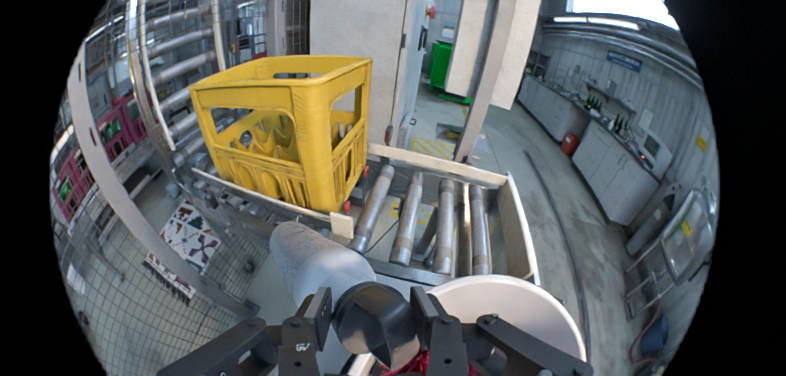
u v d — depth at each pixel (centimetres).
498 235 60.9
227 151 41.0
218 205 44.7
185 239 97.2
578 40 231.4
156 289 63.8
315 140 32.6
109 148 43.8
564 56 299.6
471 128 62.0
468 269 55.5
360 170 65.7
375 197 59.8
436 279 42.9
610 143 148.8
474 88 57.4
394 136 102.0
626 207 122.5
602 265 108.3
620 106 155.0
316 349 7.2
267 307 82.9
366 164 75.9
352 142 51.0
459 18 46.9
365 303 9.7
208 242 101.0
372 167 76.2
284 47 63.3
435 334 6.5
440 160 64.1
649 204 99.8
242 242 107.7
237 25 170.2
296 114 29.5
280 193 54.9
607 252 118.6
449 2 416.9
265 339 5.9
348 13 63.4
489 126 285.4
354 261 15.2
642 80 90.4
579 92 261.0
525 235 44.1
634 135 129.0
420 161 66.3
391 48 70.9
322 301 9.2
